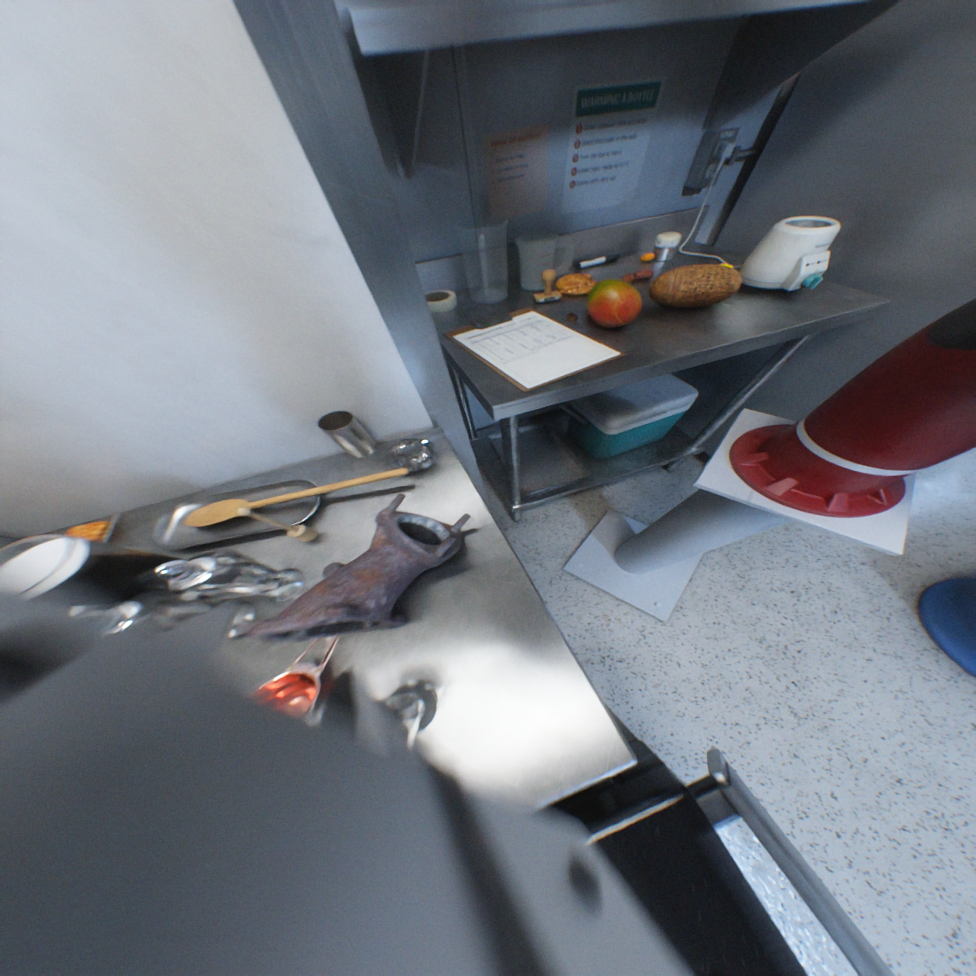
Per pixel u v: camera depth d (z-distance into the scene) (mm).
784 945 186
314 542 378
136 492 432
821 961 641
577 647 1021
